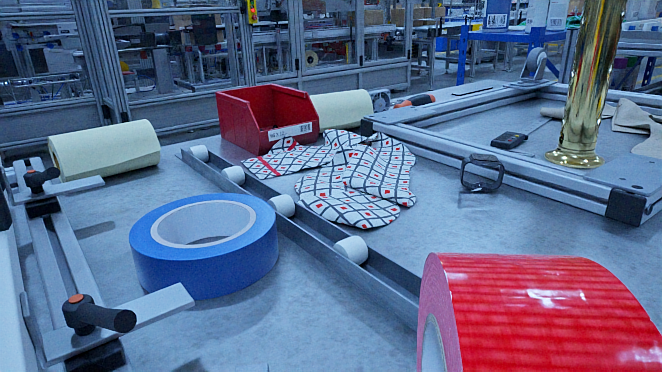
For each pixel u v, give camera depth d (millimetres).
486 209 455
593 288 125
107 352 225
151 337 294
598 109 539
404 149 626
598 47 511
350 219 422
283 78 4271
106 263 380
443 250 384
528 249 381
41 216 402
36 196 402
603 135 677
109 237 422
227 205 403
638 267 352
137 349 284
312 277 352
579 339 110
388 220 433
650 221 422
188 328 301
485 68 6784
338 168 568
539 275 132
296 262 372
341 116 710
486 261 142
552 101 900
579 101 541
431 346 186
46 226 402
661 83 2303
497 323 115
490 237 402
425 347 186
